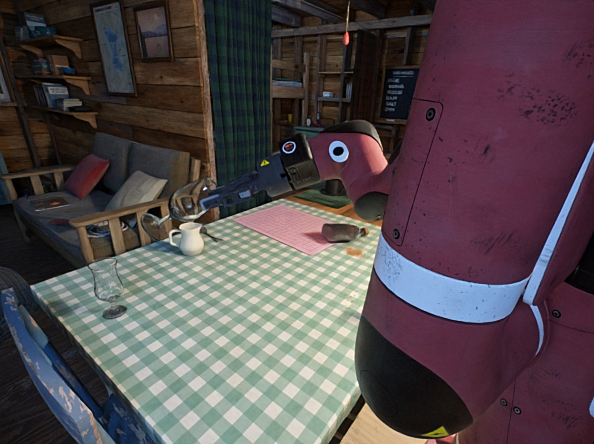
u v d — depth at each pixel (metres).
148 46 2.124
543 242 0.185
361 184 0.490
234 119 2.229
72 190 2.480
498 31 0.145
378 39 3.652
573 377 0.322
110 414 0.831
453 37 0.163
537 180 0.159
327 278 0.937
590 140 0.157
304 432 0.507
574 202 0.222
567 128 0.148
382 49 3.783
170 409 0.534
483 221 0.171
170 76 2.091
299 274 0.951
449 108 0.167
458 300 0.194
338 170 0.538
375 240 1.203
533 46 0.139
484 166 0.162
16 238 2.679
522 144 0.153
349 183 0.515
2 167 3.189
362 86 3.599
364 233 1.238
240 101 2.241
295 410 0.542
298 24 4.148
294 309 0.795
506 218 0.168
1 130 3.504
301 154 0.521
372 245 1.161
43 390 0.459
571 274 0.320
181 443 0.484
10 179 2.409
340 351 0.671
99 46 2.502
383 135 4.089
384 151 4.146
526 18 0.138
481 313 0.197
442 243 0.185
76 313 0.747
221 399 0.555
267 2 2.207
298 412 0.538
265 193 2.739
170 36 1.950
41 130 3.783
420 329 0.213
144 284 0.869
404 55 3.520
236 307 0.793
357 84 3.520
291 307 0.802
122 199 2.076
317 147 0.543
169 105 2.195
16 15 3.372
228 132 2.201
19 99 3.448
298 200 1.621
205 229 1.205
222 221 1.313
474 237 0.176
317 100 4.366
